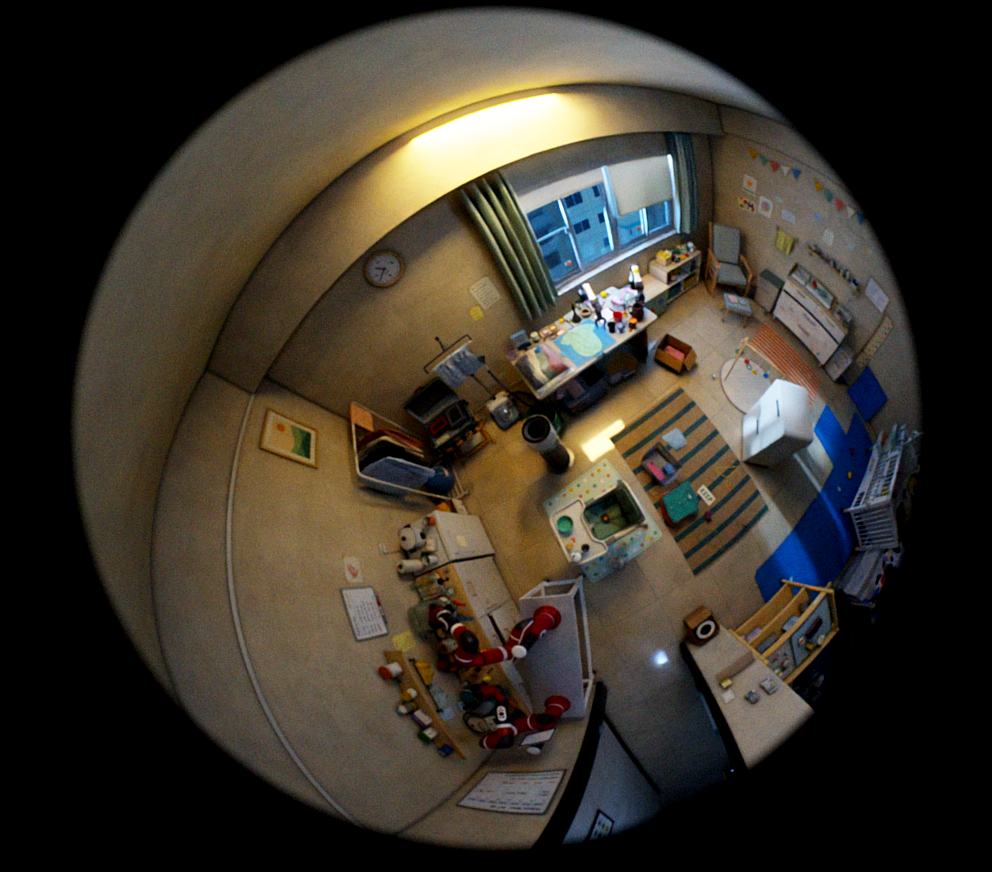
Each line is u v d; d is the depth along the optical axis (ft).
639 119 2.050
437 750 1.933
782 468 4.729
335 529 5.170
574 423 9.095
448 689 3.995
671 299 8.777
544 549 7.829
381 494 7.657
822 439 3.756
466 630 3.429
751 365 6.303
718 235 5.779
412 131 2.043
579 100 1.772
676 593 5.320
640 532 6.686
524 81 1.055
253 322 3.440
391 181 2.835
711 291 7.838
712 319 7.726
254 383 4.432
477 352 8.624
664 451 6.929
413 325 6.739
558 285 7.857
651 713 3.291
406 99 0.772
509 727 2.246
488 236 4.958
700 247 7.750
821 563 2.299
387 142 2.072
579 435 8.843
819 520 3.039
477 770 1.776
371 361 6.987
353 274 4.750
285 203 1.478
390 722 2.198
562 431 8.988
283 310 3.736
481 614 5.517
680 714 2.673
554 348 7.722
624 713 3.758
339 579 4.309
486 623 5.378
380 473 6.783
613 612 5.977
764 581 3.736
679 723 2.394
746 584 4.128
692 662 3.149
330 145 0.933
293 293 3.614
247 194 0.593
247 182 0.459
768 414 4.269
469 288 6.540
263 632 1.922
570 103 1.878
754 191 2.729
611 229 6.446
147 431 0.760
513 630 3.942
